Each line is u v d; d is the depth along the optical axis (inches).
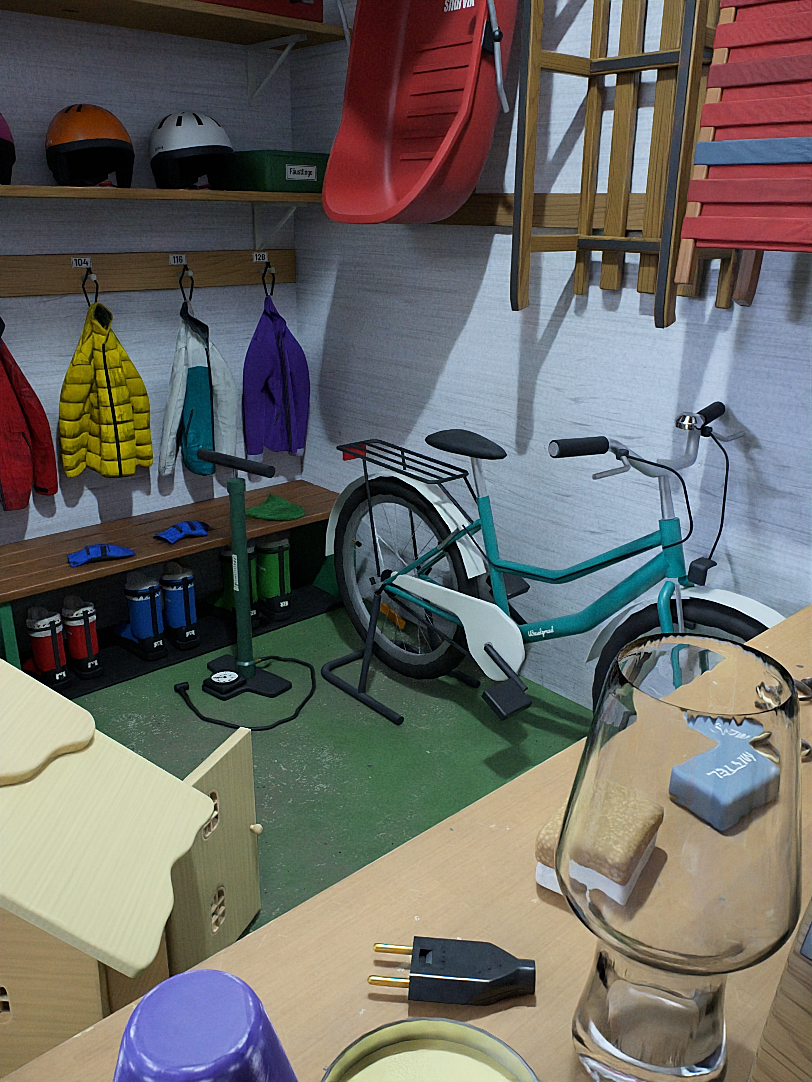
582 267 72.44
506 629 72.85
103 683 87.59
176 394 92.55
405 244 89.32
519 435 83.75
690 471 71.04
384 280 92.85
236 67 92.40
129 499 97.72
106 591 98.88
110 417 87.28
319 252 99.83
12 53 78.25
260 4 80.38
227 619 100.32
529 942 16.82
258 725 81.48
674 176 56.23
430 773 74.90
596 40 66.68
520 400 82.68
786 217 48.19
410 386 93.57
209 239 95.67
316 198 90.92
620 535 77.62
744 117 49.01
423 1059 13.17
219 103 92.24
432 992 15.23
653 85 65.96
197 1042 7.27
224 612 100.31
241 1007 7.59
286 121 97.94
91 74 83.12
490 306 82.80
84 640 86.97
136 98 86.48
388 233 90.80
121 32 83.87
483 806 20.66
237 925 56.42
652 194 66.29
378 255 92.67
